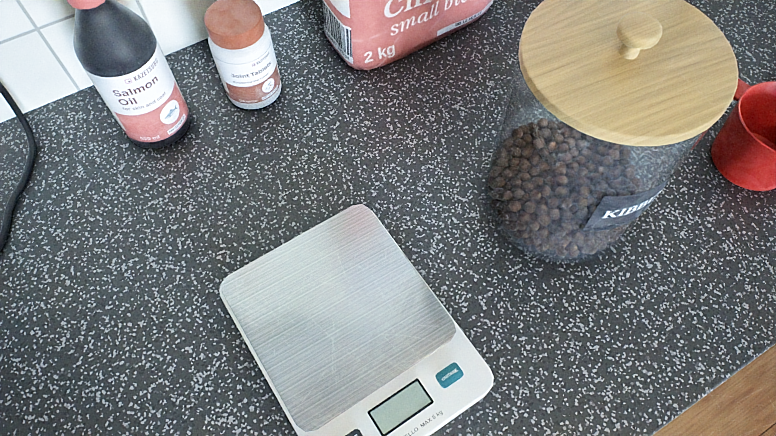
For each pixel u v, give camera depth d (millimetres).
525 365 506
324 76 667
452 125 632
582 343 515
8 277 548
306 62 677
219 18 562
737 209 580
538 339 517
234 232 570
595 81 400
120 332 521
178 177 601
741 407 1370
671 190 591
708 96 393
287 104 647
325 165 608
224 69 591
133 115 567
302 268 518
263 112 642
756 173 563
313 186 595
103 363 508
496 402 491
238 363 508
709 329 521
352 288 509
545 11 433
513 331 521
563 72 404
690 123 382
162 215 579
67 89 649
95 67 512
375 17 606
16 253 560
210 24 558
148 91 549
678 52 413
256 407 490
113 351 513
